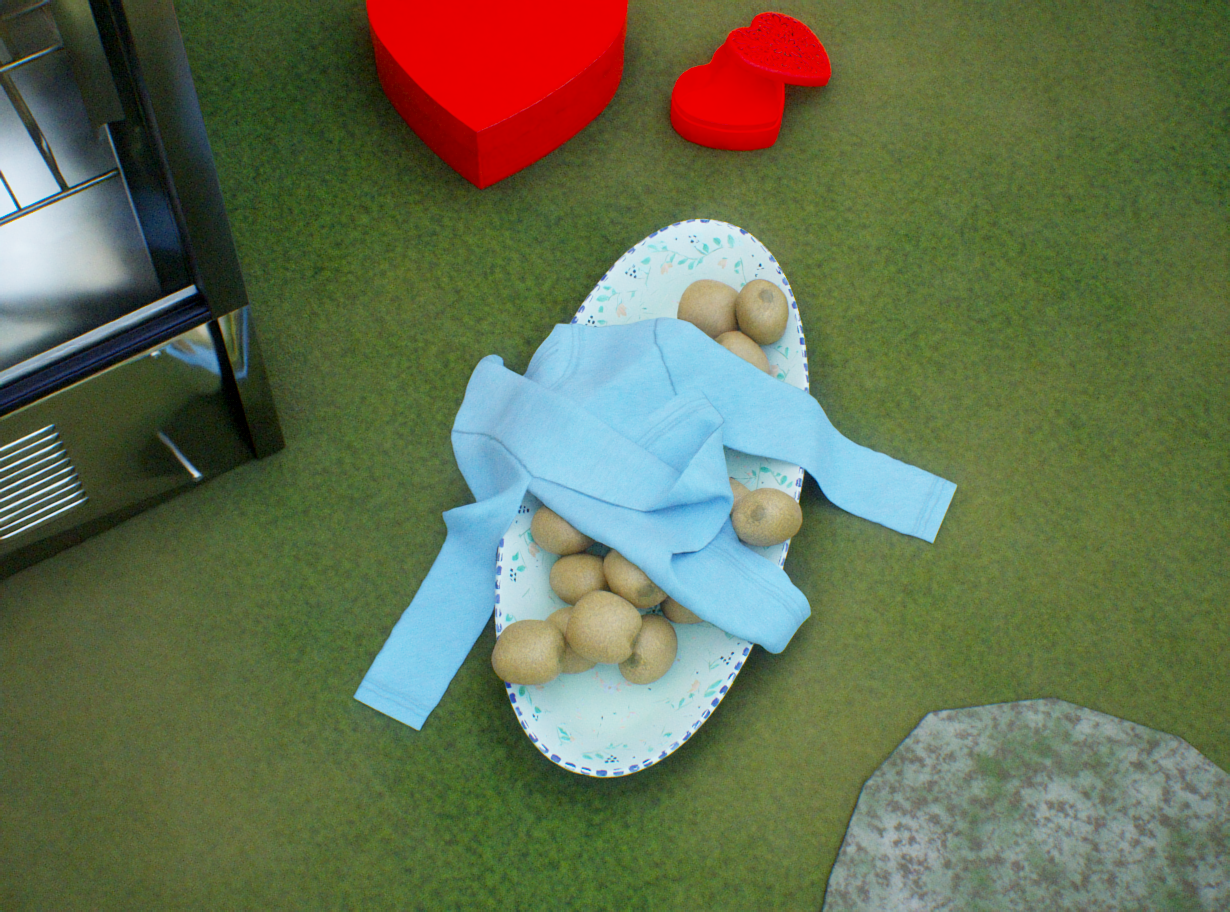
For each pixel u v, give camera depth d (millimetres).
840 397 1570
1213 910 1381
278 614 1474
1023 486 1536
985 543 1513
